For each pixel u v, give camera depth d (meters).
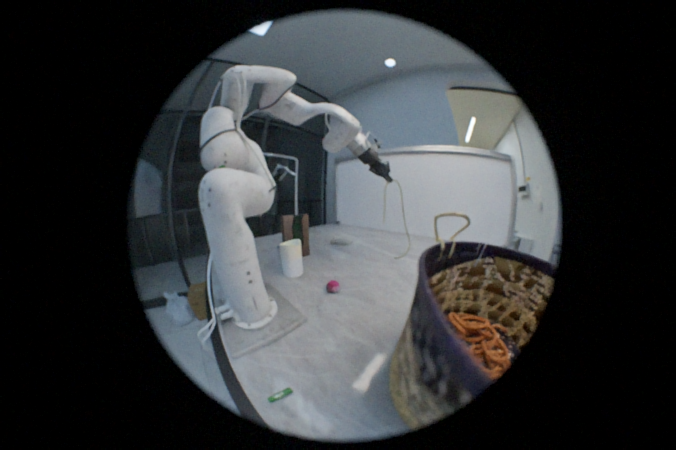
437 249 0.192
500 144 1.248
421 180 0.949
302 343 0.184
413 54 0.571
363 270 0.500
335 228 1.272
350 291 0.371
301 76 1.182
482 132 1.406
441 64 0.540
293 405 0.055
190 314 0.492
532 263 0.067
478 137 1.660
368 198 1.281
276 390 0.074
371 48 0.633
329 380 0.111
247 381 0.069
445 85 0.741
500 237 0.559
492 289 0.147
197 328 0.452
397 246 0.773
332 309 0.293
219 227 0.144
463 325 0.139
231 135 0.155
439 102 0.912
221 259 0.152
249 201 0.193
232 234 0.160
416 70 0.841
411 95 1.103
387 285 0.394
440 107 0.933
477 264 0.186
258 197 0.217
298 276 0.435
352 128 0.313
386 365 0.136
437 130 1.073
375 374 0.120
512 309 0.083
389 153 1.064
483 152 0.532
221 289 0.276
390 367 0.120
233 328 0.157
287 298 0.317
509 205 0.479
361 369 0.133
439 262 0.201
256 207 0.223
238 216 0.167
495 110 0.635
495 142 1.420
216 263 0.152
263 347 0.151
